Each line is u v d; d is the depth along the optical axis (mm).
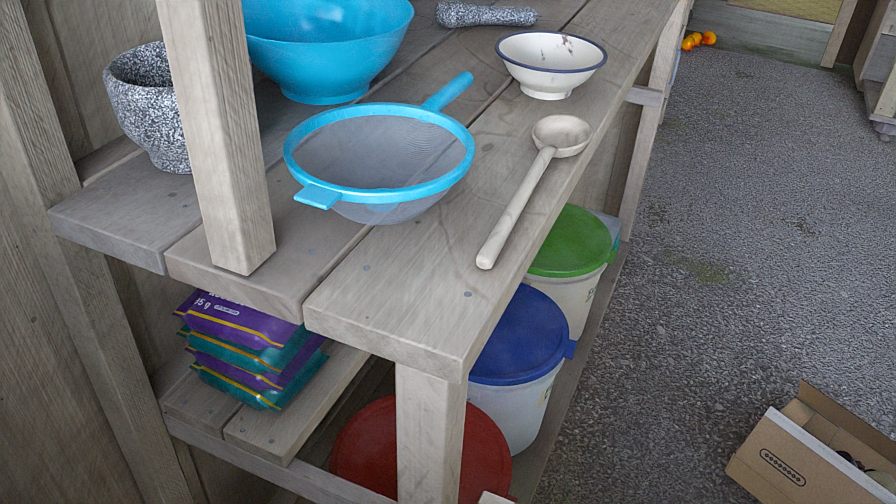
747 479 1429
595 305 1786
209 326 756
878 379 1722
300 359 825
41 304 679
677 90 3166
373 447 1075
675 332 1837
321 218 597
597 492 1429
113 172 644
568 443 1529
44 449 734
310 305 506
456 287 529
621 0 1164
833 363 1764
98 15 644
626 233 2012
